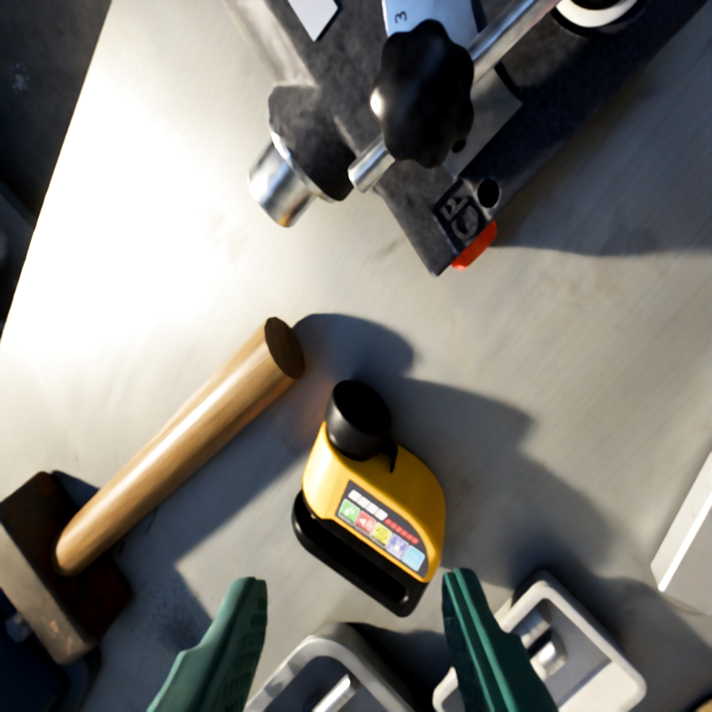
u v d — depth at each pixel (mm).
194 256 251
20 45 1220
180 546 308
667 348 214
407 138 112
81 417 297
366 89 160
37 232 268
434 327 234
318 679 309
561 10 143
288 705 322
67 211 261
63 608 286
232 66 222
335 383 253
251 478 281
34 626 295
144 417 286
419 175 163
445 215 165
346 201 227
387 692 263
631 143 196
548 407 232
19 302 284
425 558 222
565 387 228
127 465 267
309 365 254
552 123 151
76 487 314
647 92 190
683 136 191
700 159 192
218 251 248
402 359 242
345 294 239
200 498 294
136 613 334
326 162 172
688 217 198
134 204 251
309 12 156
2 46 1231
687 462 225
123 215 254
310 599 296
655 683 261
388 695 263
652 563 239
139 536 314
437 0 147
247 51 218
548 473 241
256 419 270
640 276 208
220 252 248
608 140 197
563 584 256
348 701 309
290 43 161
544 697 93
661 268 206
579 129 150
